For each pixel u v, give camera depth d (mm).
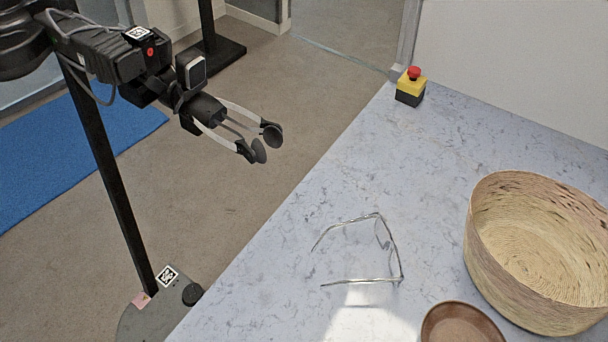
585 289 724
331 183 898
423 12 1117
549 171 940
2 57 639
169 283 1376
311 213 837
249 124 2265
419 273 743
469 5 1035
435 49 1146
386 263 756
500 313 683
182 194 1888
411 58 1199
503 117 1083
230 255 1660
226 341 648
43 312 1473
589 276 734
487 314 689
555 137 1028
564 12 917
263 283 722
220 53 2707
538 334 667
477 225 816
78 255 1645
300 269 743
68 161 2017
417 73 1071
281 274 735
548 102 1028
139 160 2043
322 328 666
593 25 895
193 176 1972
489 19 1021
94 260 1630
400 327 670
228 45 2786
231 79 2584
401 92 1104
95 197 1865
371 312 687
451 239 798
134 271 1599
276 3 2885
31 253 1647
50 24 700
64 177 1935
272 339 652
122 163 2025
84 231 1729
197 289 1344
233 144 656
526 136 1029
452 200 870
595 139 1001
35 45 677
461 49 1101
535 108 1054
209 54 2695
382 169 933
